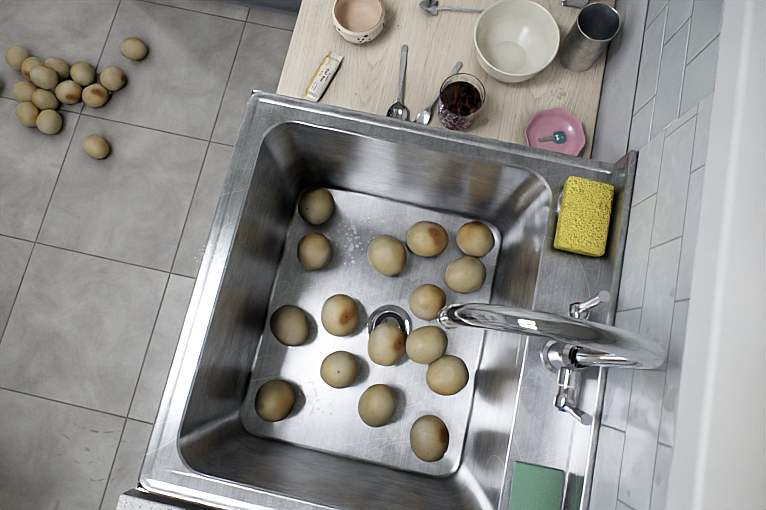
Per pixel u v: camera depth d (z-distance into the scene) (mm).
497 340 964
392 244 1037
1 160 1799
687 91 681
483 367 1023
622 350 443
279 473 839
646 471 570
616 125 916
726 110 234
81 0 1912
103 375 1666
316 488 807
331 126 853
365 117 854
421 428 980
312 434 1035
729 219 217
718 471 199
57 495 1600
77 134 1816
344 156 952
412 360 1023
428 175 951
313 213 1043
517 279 922
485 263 1098
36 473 1612
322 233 1110
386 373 1056
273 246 1036
